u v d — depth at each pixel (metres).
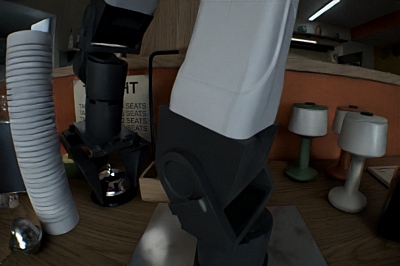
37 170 0.146
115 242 0.178
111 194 0.249
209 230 0.098
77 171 0.282
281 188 0.315
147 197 0.270
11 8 1.013
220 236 0.094
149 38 0.522
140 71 0.431
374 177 0.310
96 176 0.214
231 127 0.089
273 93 0.106
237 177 0.095
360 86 0.397
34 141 0.143
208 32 0.097
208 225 0.098
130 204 0.259
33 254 0.118
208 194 0.096
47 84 0.163
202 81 0.099
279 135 0.439
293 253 0.159
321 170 0.376
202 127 0.099
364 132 0.198
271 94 0.103
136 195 0.285
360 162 0.224
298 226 0.200
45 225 0.155
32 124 0.140
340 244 0.167
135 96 0.444
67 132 0.239
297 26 4.444
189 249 0.172
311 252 0.156
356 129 0.207
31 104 0.141
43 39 0.138
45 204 0.153
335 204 0.237
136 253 0.157
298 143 0.440
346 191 0.240
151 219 0.216
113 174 0.268
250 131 0.094
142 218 0.230
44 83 0.150
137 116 0.454
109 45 0.214
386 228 0.148
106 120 0.226
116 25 0.179
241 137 0.091
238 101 0.087
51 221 0.157
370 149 0.193
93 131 0.226
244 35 0.085
